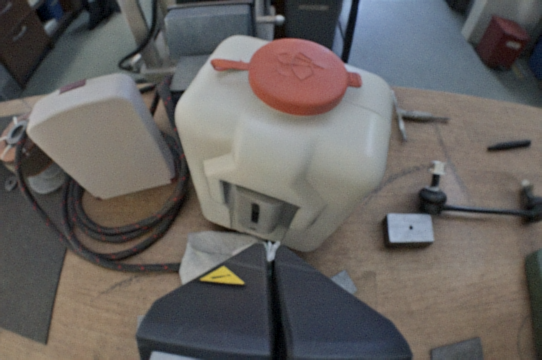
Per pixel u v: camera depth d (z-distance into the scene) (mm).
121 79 215
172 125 263
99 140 239
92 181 288
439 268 266
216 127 148
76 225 312
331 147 141
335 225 199
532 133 341
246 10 280
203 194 228
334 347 50
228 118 146
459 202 298
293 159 140
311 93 135
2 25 1366
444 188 308
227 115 146
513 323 227
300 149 139
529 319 225
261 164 144
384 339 53
